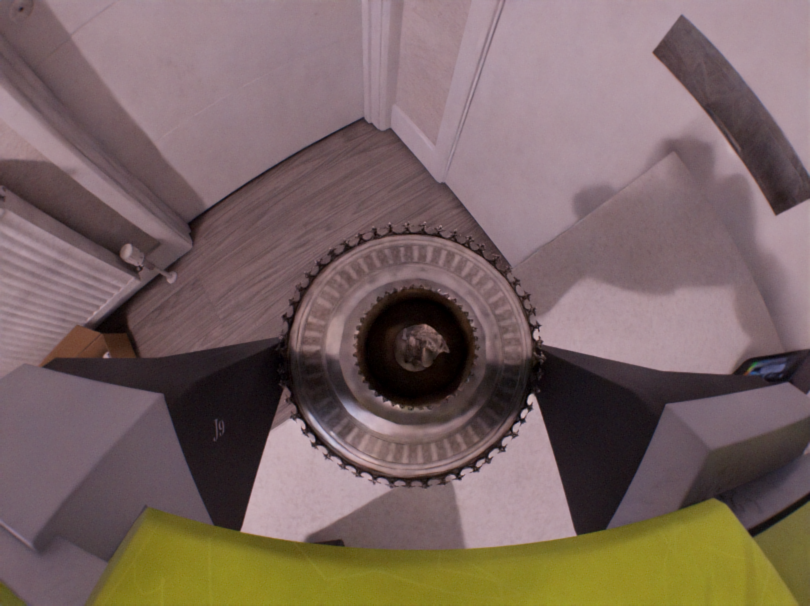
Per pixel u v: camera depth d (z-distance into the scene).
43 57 0.316
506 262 1.166
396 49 0.876
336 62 0.907
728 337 0.262
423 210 1.181
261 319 1.065
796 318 0.342
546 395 0.085
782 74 0.202
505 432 0.085
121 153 0.670
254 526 0.203
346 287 0.085
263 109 0.903
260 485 0.210
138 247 0.904
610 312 0.255
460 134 0.944
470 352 0.071
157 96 0.619
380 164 1.207
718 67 0.276
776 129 0.252
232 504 0.056
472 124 0.863
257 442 0.072
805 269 0.300
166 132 0.732
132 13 0.398
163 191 0.895
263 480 0.211
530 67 0.578
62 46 0.334
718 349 0.258
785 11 0.143
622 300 0.258
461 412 0.078
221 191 1.093
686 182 0.294
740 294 0.274
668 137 0.427
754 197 0.340
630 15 0.339
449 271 0.086
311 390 0.081
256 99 0.851
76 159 0.503
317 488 0.213
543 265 0.258
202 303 1.058
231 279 1.082
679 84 0.352
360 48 0.905
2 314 0.505
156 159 0.778
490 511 0.218
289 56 0.784
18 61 0.263
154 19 0.446
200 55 0.608
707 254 0.278
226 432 0.057
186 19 0.499
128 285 0.866
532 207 0.871
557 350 0.089
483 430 0.080
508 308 0.087
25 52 0.272
